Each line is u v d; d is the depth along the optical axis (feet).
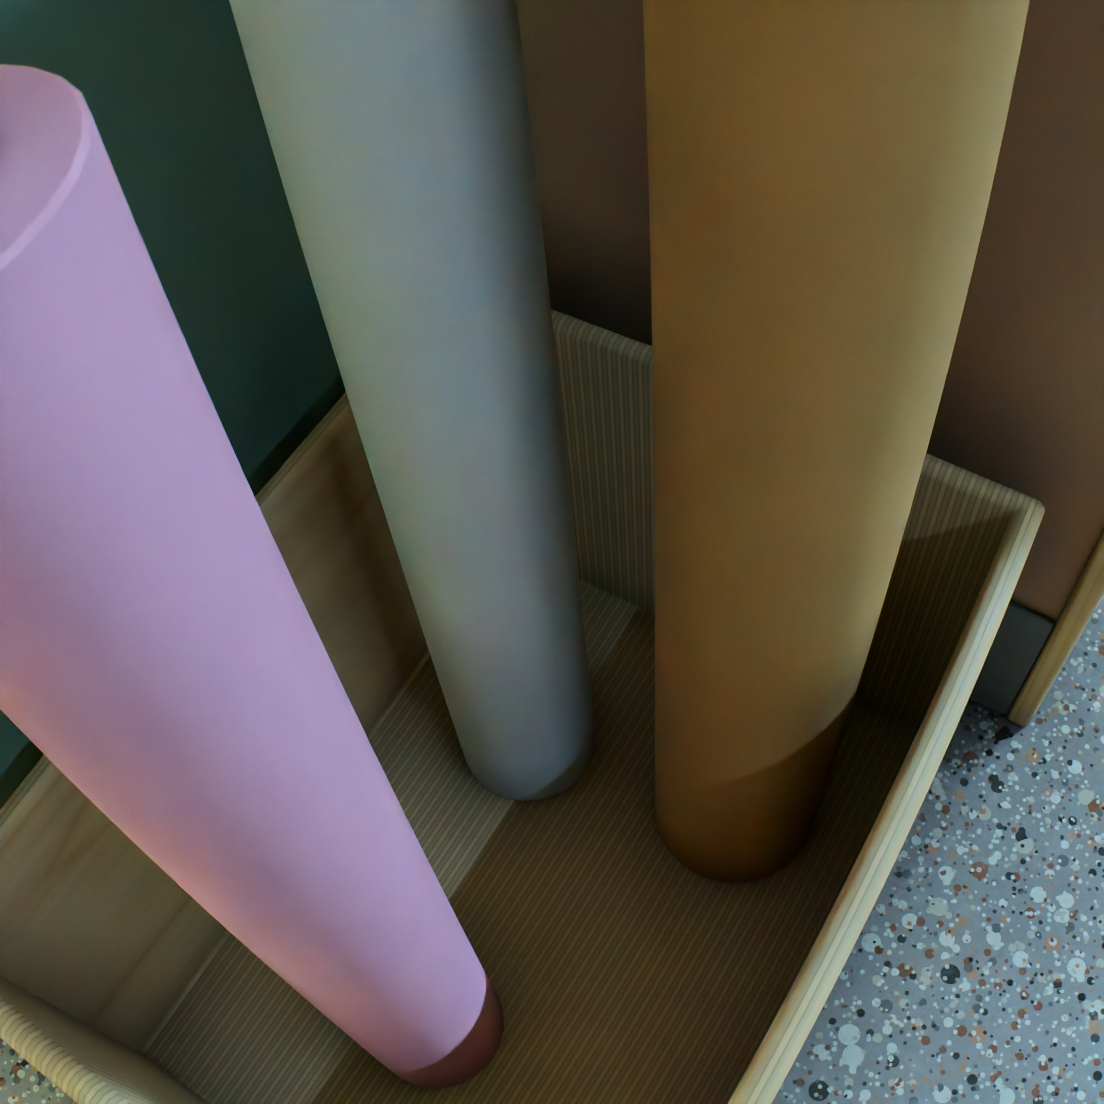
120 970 1.673
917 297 0.849
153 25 1.279
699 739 1.513
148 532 0.582
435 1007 1.389
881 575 1.211
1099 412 1.447
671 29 0.735
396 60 0.857
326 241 1.032
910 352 0.901
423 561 1.447
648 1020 1.797
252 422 1.792
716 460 1.043
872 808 1.963
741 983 1.816
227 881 0.894
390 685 2.130
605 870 1.948
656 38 0.763
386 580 1.955
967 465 1.673
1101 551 1.606
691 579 1.232
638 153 1.577
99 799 0.780
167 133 1.382
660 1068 1.751
